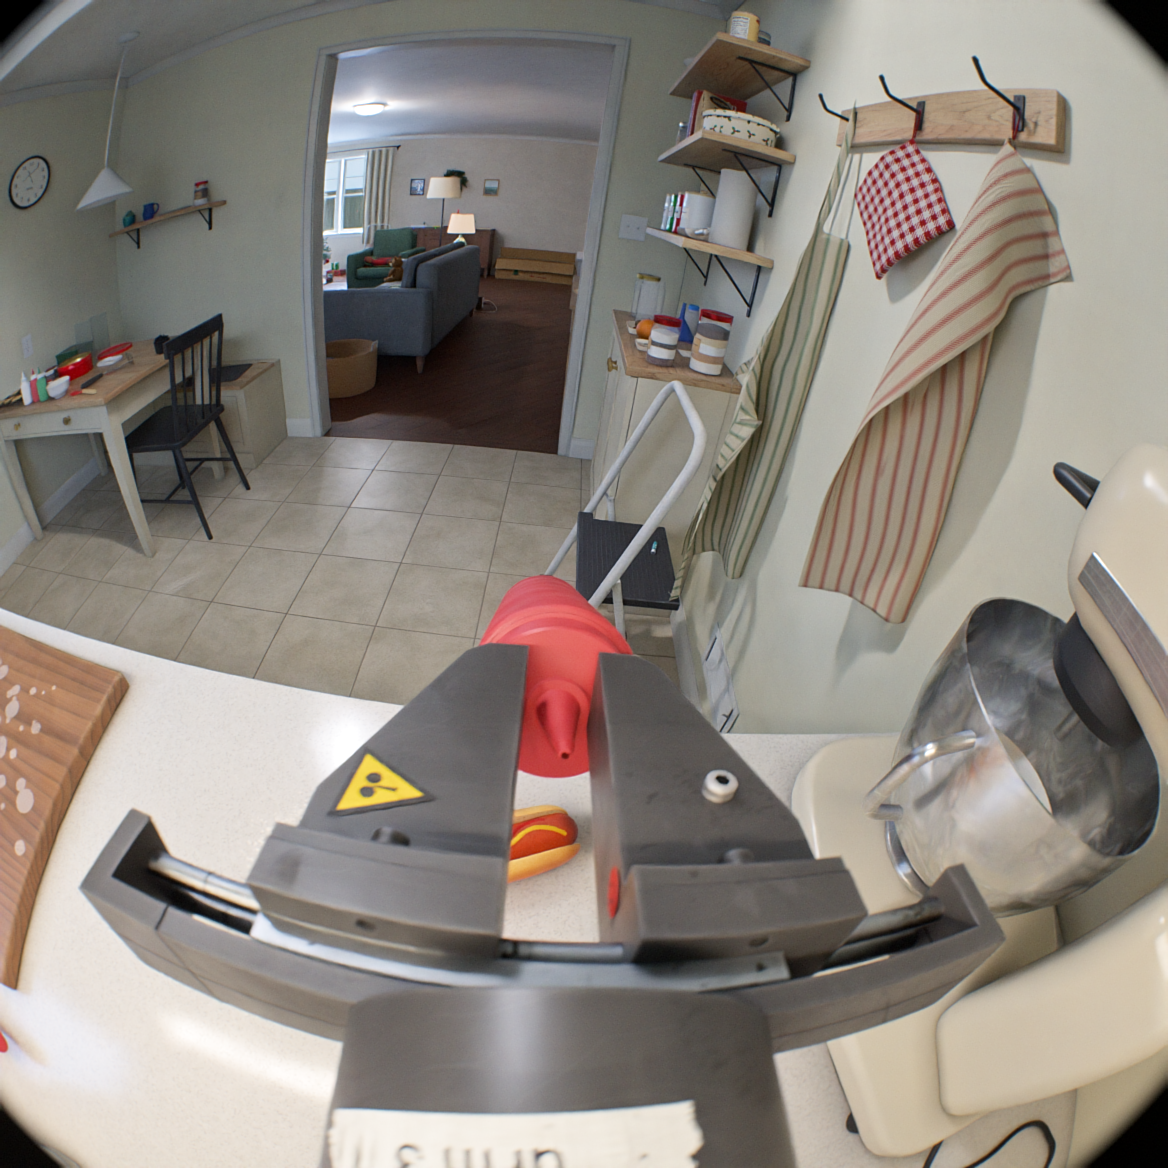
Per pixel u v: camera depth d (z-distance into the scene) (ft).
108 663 1.151
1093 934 0.374
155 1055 0.433
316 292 7.091
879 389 1.638
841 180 2.405
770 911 0.192
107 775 0.899
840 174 2.208
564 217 22.895
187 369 5.707
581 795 1.149
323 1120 0.473
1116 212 0.613
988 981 0.639
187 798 0.937
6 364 3.989
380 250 18.086
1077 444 1.067
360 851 0.203
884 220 1.855
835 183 2.255
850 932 0.191
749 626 3.846
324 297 10.085
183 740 1.049
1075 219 0.819
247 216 5.954
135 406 4.770
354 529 6.672
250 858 0.876
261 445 7.658
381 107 11.785
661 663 5.554
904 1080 0.502
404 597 5.827
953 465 1.641
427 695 0.357
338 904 0.173
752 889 0.204
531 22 4.298
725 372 4.596
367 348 10.684
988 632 0.949
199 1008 0.574
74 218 4.217
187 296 6.674
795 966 0.201
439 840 0.241
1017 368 1.317
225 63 3.886
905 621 2.017
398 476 7.815
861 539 2.113
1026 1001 0.397
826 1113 0.540
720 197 3.738
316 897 0.173
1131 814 0.532
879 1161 0.390
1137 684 0.415
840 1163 0.418
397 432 8.985
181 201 5.486
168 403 6.733
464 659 0.407
